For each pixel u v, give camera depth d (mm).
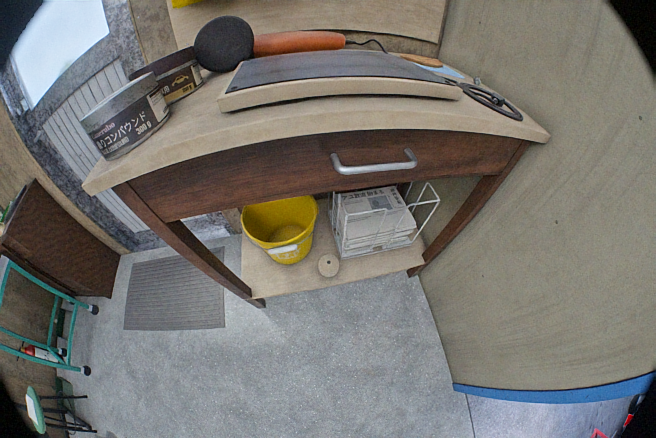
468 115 194
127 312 767
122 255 979
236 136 172
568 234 227
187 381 629
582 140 157
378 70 197
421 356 727
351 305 875
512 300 390
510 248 400
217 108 195
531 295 327
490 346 456
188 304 843
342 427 566
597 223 154
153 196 230
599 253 149
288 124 176
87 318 680
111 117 119
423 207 816
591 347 125
